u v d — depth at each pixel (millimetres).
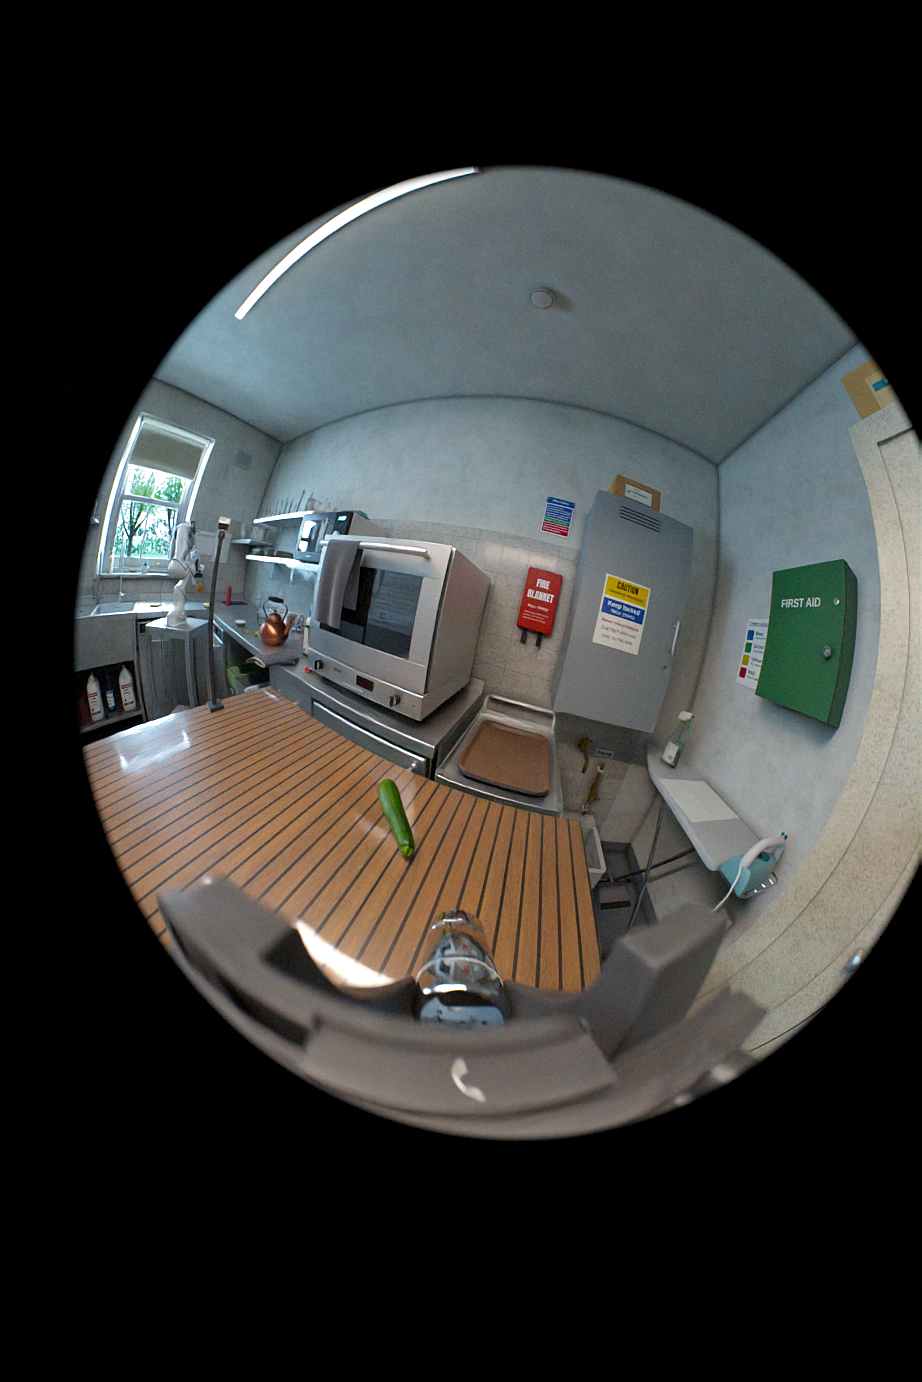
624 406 997
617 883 1084
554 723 1242
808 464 329
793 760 442
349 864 271
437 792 560
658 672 979
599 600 978
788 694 464
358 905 208
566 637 1130
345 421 1284
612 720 1018
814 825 247
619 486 957
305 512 1075
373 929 182
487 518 1278
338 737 601
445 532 1305
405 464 1285
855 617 235
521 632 1318
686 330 326
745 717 776
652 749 1197
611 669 999
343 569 648
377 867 295
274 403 725
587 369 808
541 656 1320
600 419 1138
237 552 1339
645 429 1111
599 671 1005
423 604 707
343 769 492
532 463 1220
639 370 688
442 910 263
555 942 237
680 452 1100
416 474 1286
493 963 68
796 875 123
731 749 813
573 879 381
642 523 922
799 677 425
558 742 1356
